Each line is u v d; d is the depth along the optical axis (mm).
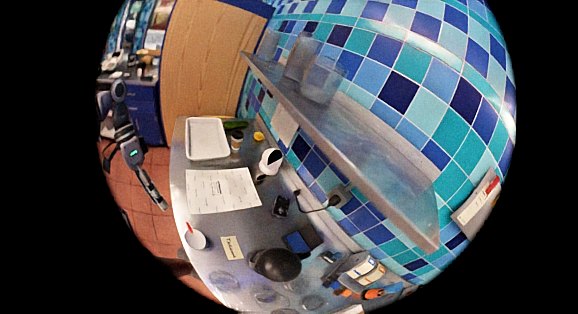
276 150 586
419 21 247
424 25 237
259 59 553
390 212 103
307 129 211
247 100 1144
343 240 357
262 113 900
